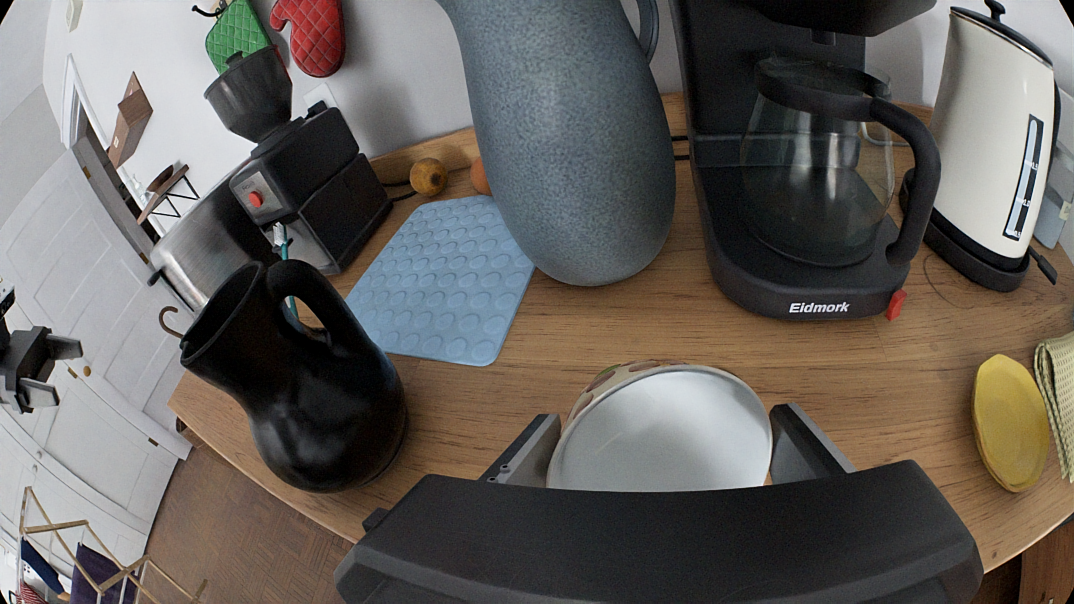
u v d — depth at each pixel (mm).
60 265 780
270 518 1180
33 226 538
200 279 362
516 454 93
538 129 186
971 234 150
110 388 1112
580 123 181
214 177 726
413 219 469
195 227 345
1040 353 78
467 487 59
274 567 1008
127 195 1527
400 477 221
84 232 937
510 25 153
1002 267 130
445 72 462
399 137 564
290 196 348
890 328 177
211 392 365
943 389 133
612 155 194
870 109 118
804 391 179
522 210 231
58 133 602
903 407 142
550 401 232
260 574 987
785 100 150
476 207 434
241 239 416
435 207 472
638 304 265
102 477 968
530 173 207
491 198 439
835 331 195
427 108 514
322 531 1102
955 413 119
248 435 289
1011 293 128
